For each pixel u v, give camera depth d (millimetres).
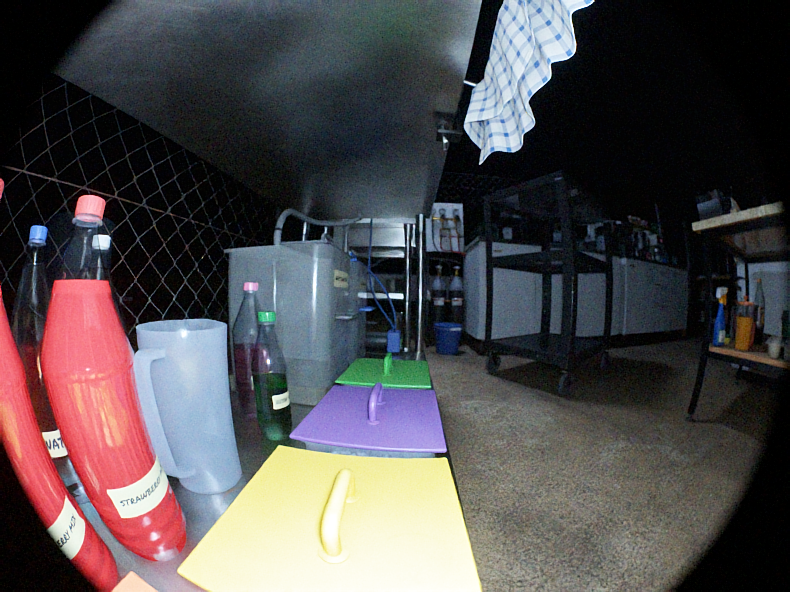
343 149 594
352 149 596
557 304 1856
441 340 2006
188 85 246
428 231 2442
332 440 245
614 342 2087
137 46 95
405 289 1445
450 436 777
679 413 494
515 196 1356
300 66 286
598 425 665
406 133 519
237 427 411
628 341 2052
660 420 524
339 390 397
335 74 318
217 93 299
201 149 476
